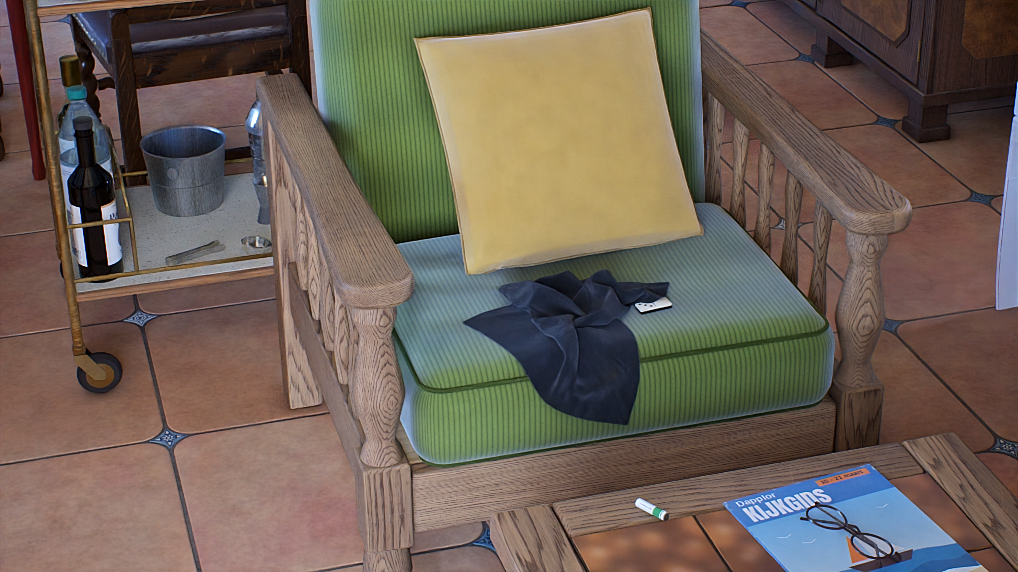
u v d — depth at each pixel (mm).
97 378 3256
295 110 2863
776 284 2679
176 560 2833
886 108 4428
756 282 2684
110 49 3578
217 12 3587
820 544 2058
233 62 3645
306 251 2964
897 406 3211
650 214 2751
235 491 3000
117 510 2955
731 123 4356
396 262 2393
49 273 3703
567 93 2743
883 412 3194
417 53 2810
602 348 2522
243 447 3118
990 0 4098
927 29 4105
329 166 2670
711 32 4918
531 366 2495
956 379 3291
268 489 3004
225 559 2834
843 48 4669
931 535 2071
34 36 2961
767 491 2153
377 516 2524
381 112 2818
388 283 2345
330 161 2686
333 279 2398
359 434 2608
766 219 2939
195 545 2870
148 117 4431
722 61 3031
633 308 2632
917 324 3473
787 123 2793
